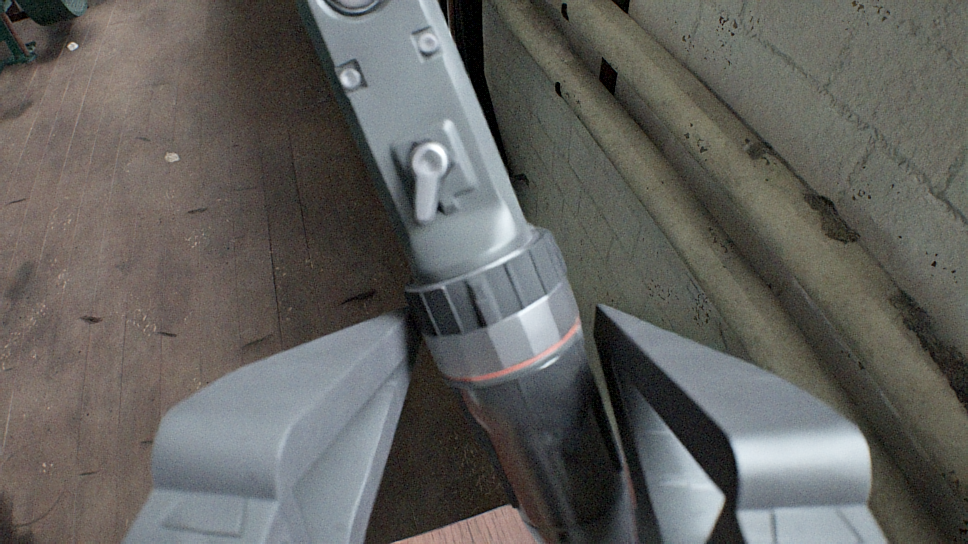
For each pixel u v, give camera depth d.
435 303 0.117
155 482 0.072
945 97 0.280
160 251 1.492
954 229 0.297
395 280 1.407
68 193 1.665
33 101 2.036
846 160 0.367
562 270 0.128
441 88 0.114
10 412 1.186
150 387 1.228
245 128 1.831
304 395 0.084
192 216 1.574
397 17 0.111
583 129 0.790
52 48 2.319
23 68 2.222
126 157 1.764
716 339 0.598
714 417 0.075
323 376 0.092
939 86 0.282
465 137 0.116
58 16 2.162
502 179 0.120
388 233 1.508
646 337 0.113
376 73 0.113
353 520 0.101
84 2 2.333
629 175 0.553
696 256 0.477
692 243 0.482
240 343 1.300
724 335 0.581
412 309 0.130
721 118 0.419
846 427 0.070
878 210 0.351
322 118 1.847
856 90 0.341
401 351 0.127
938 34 0.272
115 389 1.226
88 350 1.294
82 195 1.656
